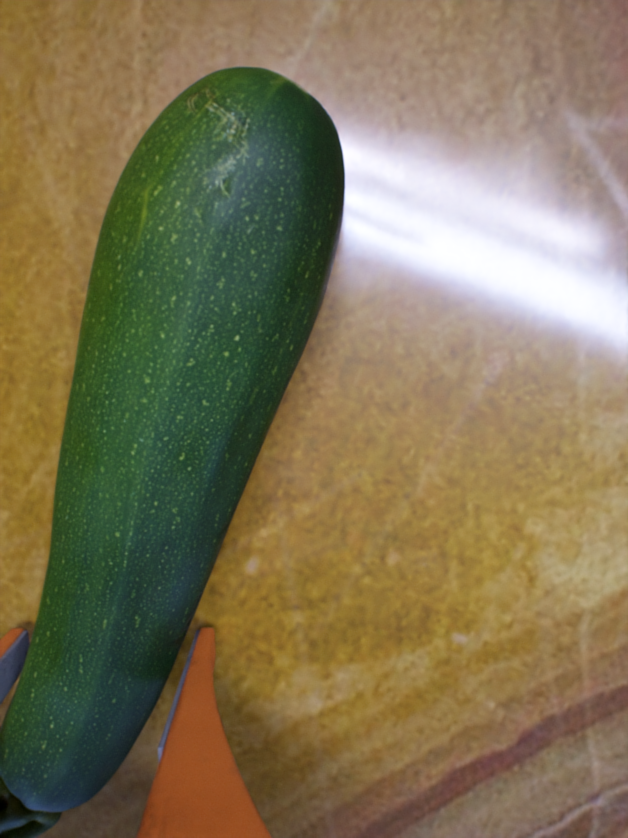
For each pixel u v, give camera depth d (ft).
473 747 0.605
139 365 0.416
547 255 0.546
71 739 0.499
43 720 0.500
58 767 0.503
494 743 0.603
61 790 0.513
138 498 0.444
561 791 0.604
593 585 0.578
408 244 0.552
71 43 0.550
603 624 0.582
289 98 0.398
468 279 0.552
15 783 0.514
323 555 0.592
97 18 0.547
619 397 0.556
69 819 0.643
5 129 0.563
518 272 0.549
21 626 0.621
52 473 0.599
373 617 0.596
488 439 0.568
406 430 0.572
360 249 0.555
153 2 0.542
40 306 0.581
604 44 0.522
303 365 0.571
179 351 0.409
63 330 0.582
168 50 0.546
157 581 0.475
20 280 0.579
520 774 0.605
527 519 0.575
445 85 0.534
